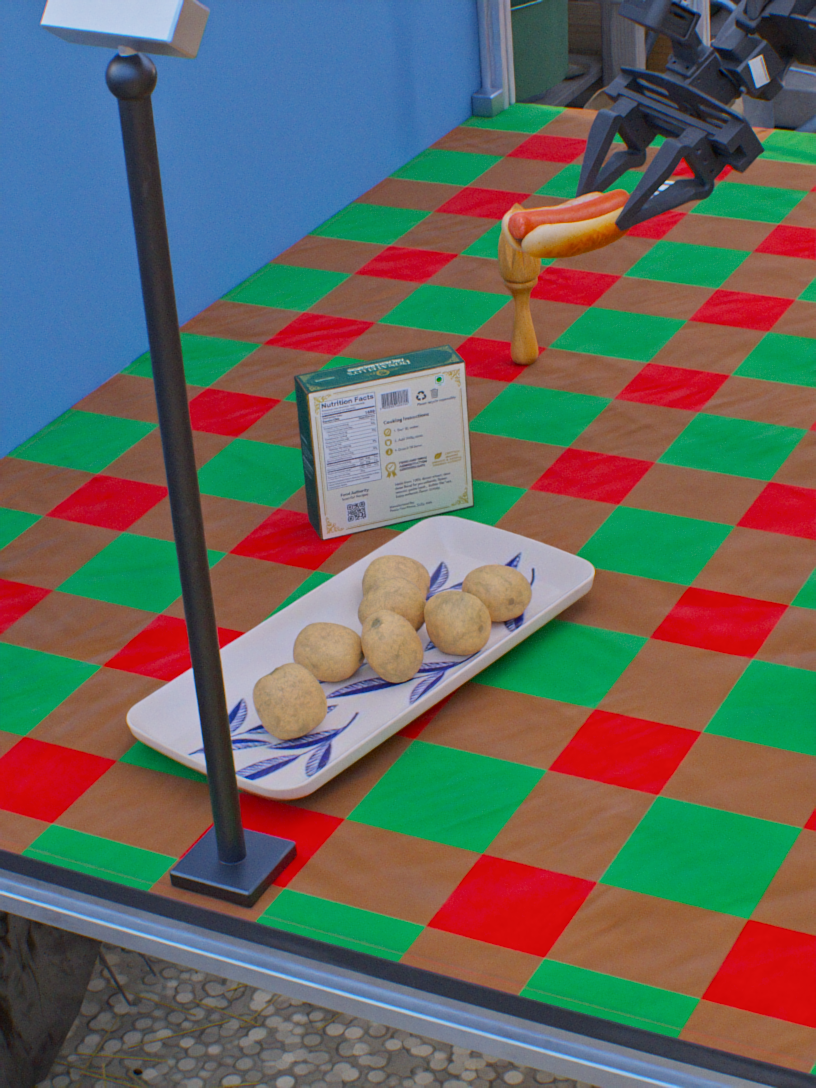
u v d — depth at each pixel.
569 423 1.988
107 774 1.571
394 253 2.355
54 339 2.047
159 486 1.939
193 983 2.701
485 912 1.411
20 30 1.921
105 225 2.086
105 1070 2.576
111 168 2.078
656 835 1.466
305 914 1.422
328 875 1.455
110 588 1.794
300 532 1.851
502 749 1.564
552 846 1.465
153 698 1.598
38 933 2.534
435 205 2.467
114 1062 2.587
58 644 1.726
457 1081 2.521
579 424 1.985
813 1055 1.275
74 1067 2.569
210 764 1.417
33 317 2.013
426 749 1.571
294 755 1.562
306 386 1.784
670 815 1.484
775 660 1.636
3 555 1.854
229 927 1.433
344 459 1.809
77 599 1.783
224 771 1.418
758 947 1.362
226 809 1.432
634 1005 1.325
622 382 2.052
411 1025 1.412
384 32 2.491
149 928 1.498
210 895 1.442
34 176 1.977
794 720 1.568
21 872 1.505
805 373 2.042
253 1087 2.534
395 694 1.620
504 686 1.632
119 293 2.126
